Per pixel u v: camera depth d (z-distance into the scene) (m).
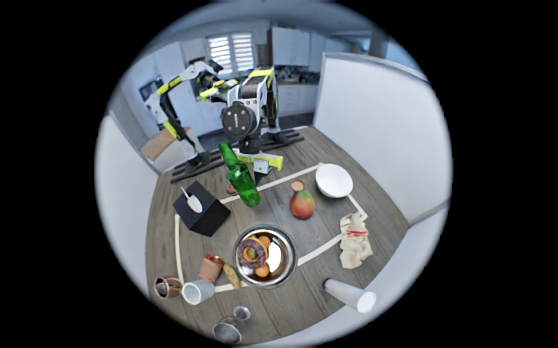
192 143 0.534
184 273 0.267
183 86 1.412
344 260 0.299
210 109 1.989
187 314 0.149
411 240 0.225
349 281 0.247
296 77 2.598
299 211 0.386
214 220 0.372
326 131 0.814
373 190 0.488
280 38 1.488
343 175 0.491
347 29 1.123
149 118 1.411
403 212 0.364
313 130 0.884
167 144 0.889
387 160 0.427
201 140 2.303
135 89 0.870
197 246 0.351
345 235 0.352
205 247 0.353
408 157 0.310
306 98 2.631
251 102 0.203
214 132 2.464
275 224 0.422
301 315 0.191
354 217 0.366
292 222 0.425
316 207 0.460
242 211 0.461
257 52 1.791
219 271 0.277
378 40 0.693
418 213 0.274
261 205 0.478
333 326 0.117
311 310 0.200
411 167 0.304
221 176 0.592
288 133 0.854
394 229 0.333
